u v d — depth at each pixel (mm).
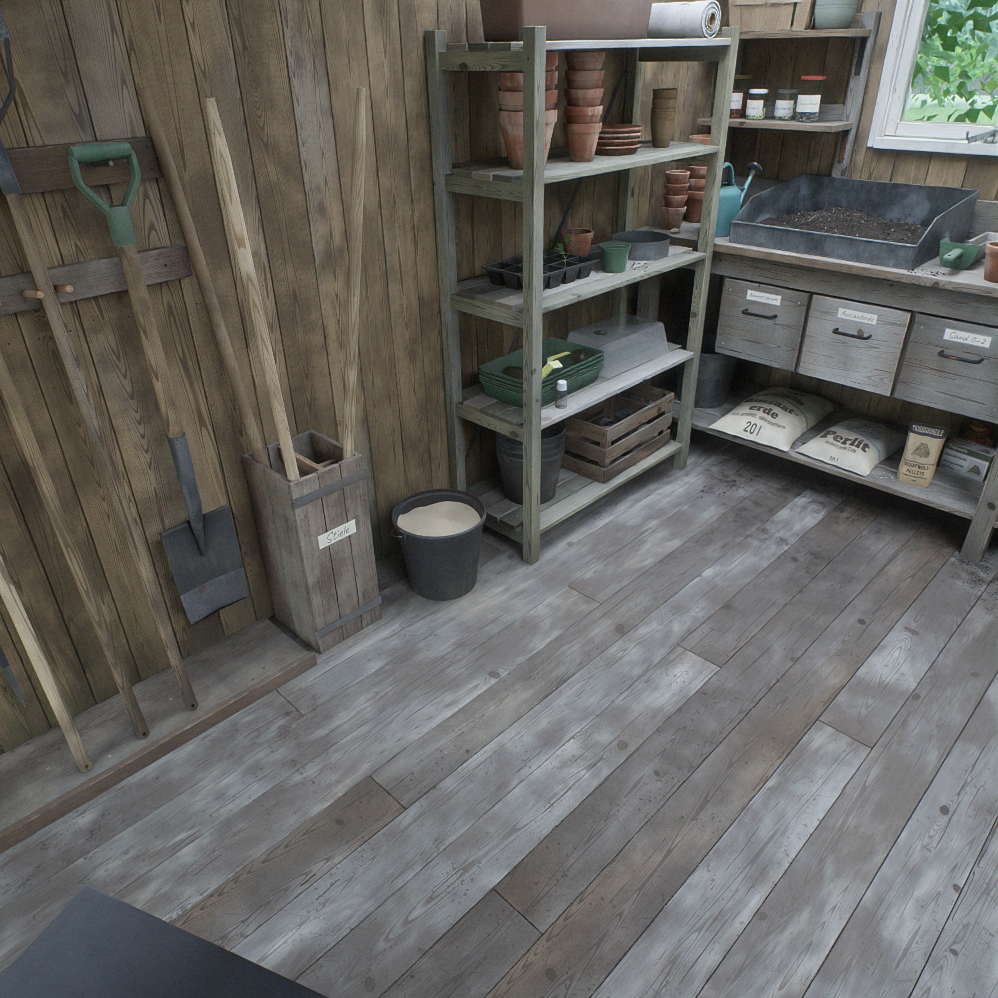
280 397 1796
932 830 1681
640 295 3057
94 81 1537
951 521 2752
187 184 1734
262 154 1832
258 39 1734
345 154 1988
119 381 1778
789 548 2624
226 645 2216
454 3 2063
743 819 1713
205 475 2022
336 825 1719
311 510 1997
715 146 2491
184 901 1572
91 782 1779
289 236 1956
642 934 1497
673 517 2809
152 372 1718
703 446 3297
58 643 1893
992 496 2417
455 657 2185
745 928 1505
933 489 2625
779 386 3289
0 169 1431
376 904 1558
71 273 1603
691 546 2645
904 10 2585
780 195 2868
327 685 2098
